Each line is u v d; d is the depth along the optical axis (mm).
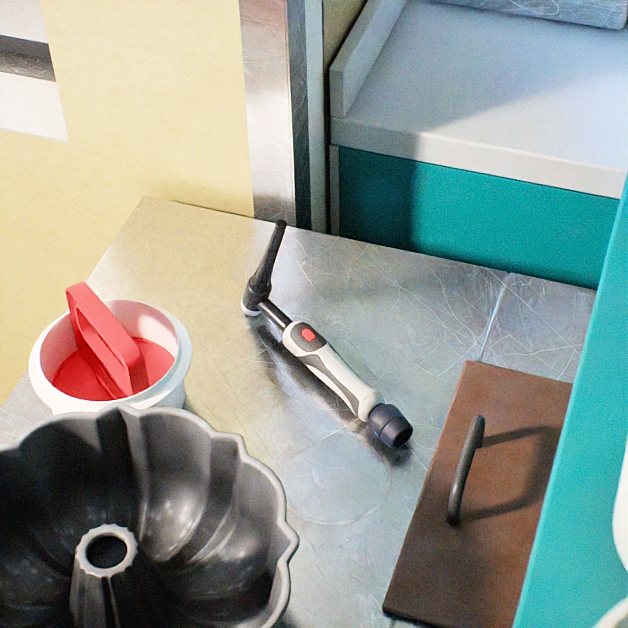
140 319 1083
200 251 1207
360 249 1203
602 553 595
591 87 1301
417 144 1263
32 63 1393
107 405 938
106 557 863
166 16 1128
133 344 980
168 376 1011
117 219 1341
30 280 1467
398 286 1165
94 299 1016
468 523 965
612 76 1314
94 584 840
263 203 1249
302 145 1214
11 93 1352
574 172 1222
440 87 1307
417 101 1290
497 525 963
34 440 925
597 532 604
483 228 1311
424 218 1329
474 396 1057
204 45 1137
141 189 1297
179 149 1238
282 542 865
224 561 943
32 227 1398
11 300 1507
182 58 1156
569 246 1289
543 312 1137
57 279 1449
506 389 1062
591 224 1259
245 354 1108
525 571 933
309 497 995
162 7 1123
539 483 991
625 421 653
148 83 1192
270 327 1131
